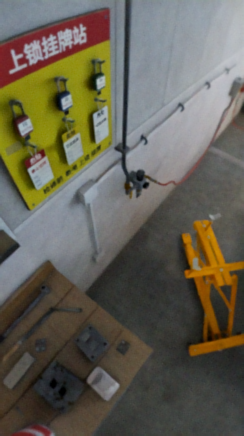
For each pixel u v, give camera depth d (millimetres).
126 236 1981
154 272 1992
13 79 467
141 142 1157
